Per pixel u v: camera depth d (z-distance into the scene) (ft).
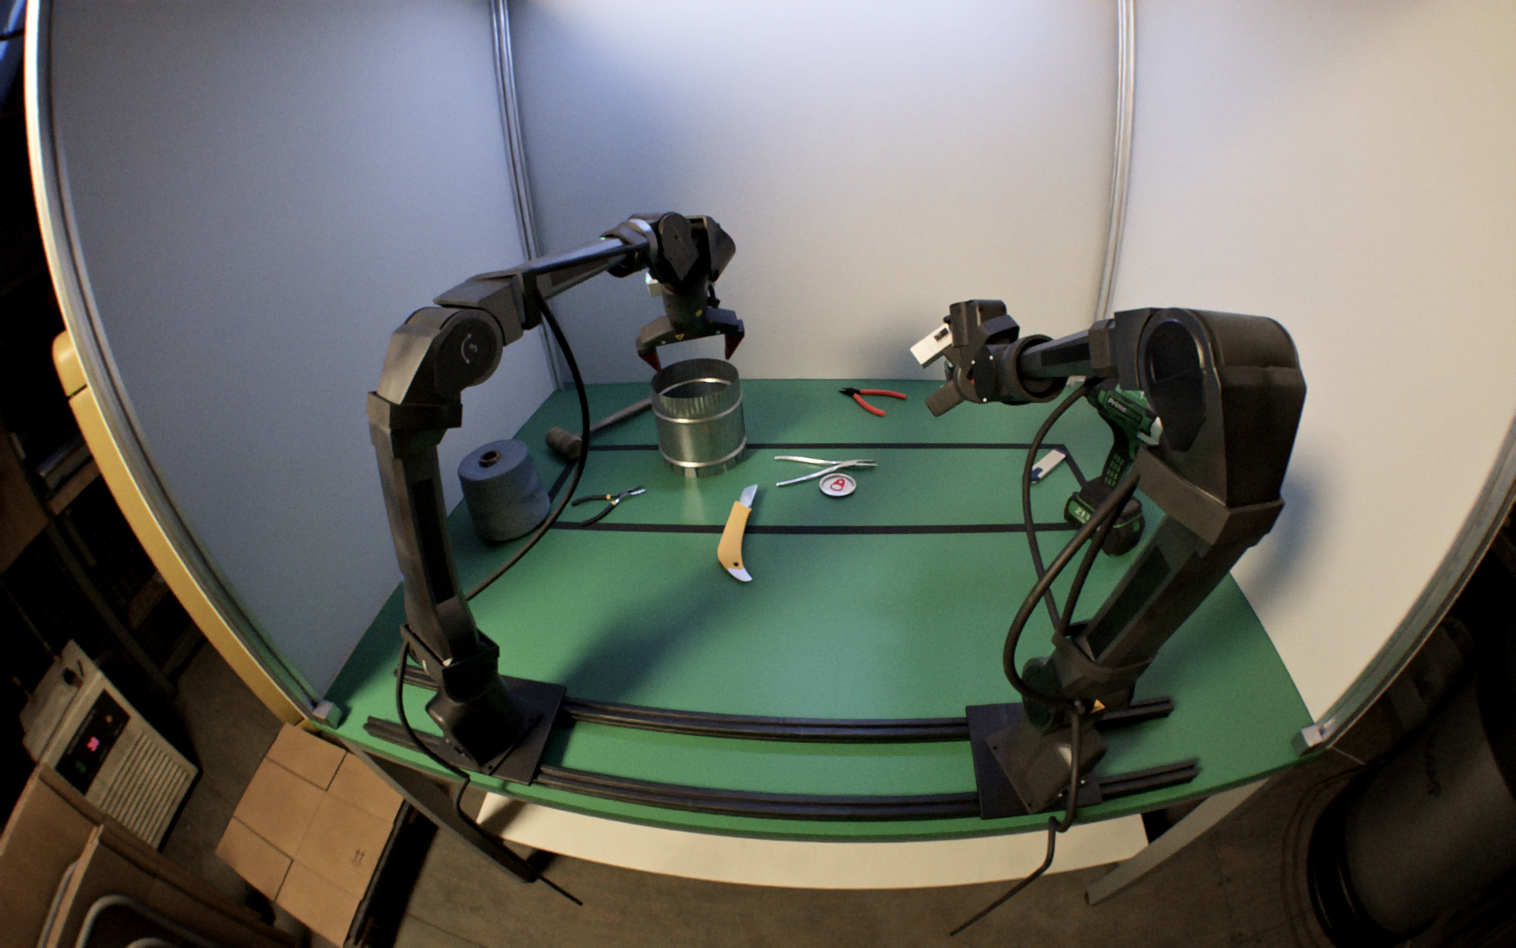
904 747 1.662
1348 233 1.160
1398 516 1.039
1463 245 0.610
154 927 0.883
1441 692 2.216
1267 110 1.417
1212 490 0.689
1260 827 2.566
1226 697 1.562
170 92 0.763
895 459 3.103
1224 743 1.408
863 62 2.758
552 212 3.457
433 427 1.150
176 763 2.690
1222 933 2.013
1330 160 1.144
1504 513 0.544
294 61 1.280
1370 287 1.104
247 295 1.397
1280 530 1.733
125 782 1.981
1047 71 2.604
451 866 2.991
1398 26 0.511
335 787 2.950
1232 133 1.717
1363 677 1.058
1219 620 1.877
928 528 2.589
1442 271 0.732
